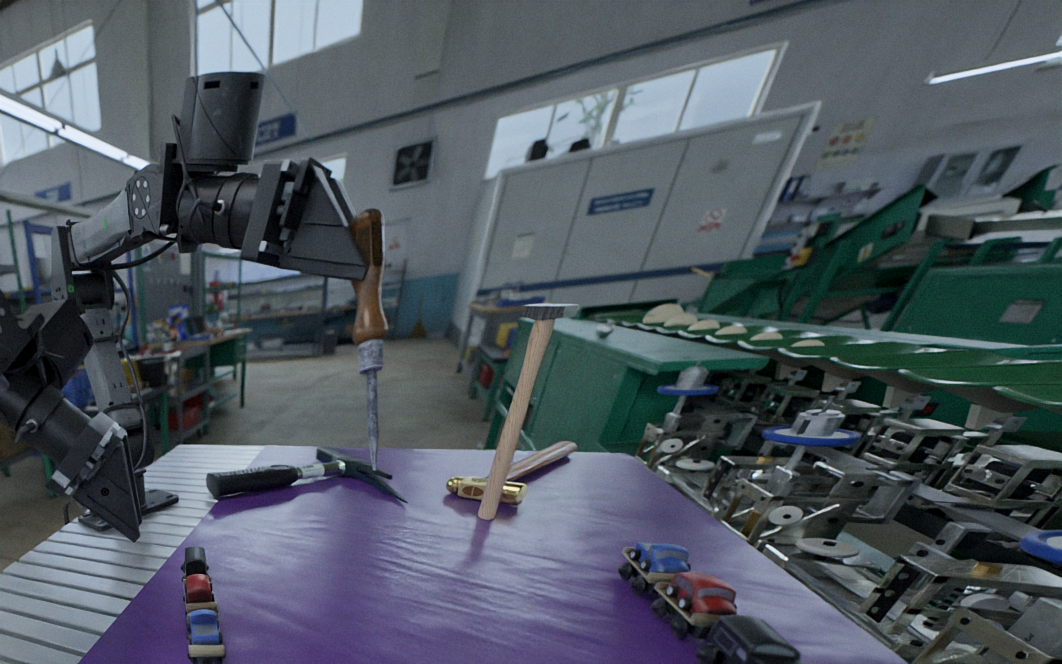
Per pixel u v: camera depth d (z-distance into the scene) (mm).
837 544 688
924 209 2600
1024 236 2189
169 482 964
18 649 512
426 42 8579
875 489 832
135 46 10720
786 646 338
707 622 394
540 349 555
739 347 1146
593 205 6469
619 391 1267
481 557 573
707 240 6131
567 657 412
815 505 764
